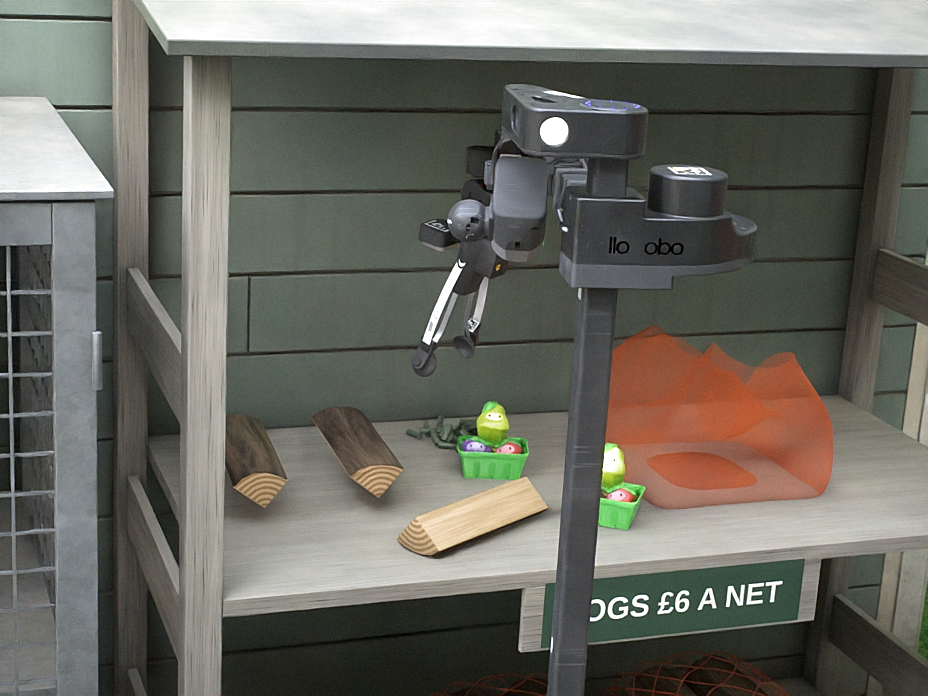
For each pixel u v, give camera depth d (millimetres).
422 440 2841
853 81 3069
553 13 2230
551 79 2868
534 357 3008
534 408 3037
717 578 2450
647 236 1762
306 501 2544
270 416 2869
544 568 2353
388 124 2791
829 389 3244
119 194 2610
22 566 2450
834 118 3076
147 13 2019
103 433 2777
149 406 2791
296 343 2845
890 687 3133
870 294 3137
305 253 2806
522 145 1742
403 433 2870
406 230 2856
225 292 2075
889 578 3424
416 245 2870
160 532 2524
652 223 1759
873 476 2797
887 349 3264
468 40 2040
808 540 2509
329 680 3053
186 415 2109
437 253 2887
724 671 2932
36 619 2287
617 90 2916
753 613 2490
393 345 2907
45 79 2586
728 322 3123
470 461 2663
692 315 3092
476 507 2441
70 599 2055
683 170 1799
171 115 2665
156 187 2690
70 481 2012
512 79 2844
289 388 2866
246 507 2507
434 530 2364
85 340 1969
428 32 2056
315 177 2774
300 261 2807
